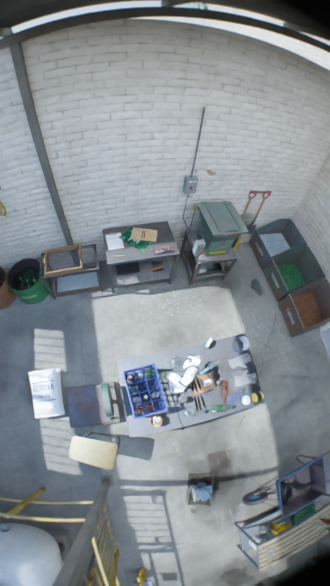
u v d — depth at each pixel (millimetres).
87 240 3321
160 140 2105
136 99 1671
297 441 2377
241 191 2877
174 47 1221
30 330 3271
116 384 2919
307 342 3088
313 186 2763
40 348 3144
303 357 2978
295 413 2585
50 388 2675
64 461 2414
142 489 2244
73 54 1190
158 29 1060
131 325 3308
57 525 1937
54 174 2254
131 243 3011
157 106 1752
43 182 2310
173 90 1608
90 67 1326
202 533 1862
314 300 3214
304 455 2252
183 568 1561
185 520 1990
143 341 3195
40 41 1012
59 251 3162
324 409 2545
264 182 2747
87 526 1097
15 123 1627
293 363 2947
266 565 1031
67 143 1964
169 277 3442
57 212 2623
